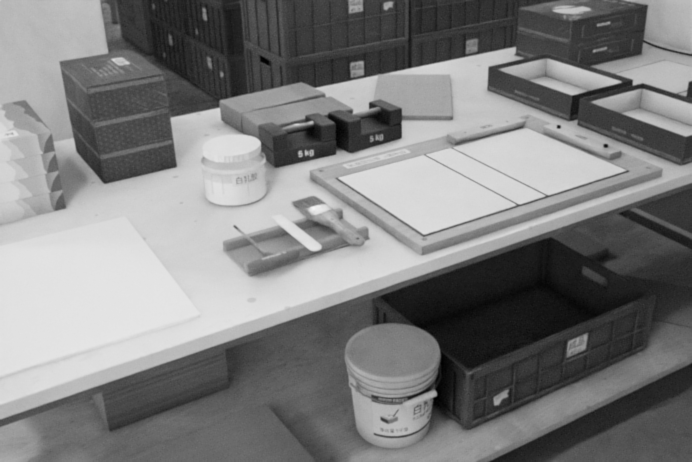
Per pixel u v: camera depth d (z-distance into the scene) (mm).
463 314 2341
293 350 2233
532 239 1604
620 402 2286
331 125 1823
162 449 1861
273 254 1386
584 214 1596
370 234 1518
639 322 2136
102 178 1751
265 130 1799
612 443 2144
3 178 1563
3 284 1383
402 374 1783
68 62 1812
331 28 3401
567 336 1984
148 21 5458
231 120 2023
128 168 1764
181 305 1310
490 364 1876
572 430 2191
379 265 1417
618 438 2160
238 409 2023
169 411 2023
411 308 2234
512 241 1519
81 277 1396
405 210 1556
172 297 1332
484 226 1496
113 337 1237
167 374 1985
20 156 1564
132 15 5643
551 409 1993
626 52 2465
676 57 2465
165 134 1778
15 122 1625
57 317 1289
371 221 1564
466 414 1901
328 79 3494
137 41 5698
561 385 2049
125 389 1940
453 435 1921
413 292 2214
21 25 1914
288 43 3326
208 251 1477
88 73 1733
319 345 2250
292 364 2178
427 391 1840
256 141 1652
